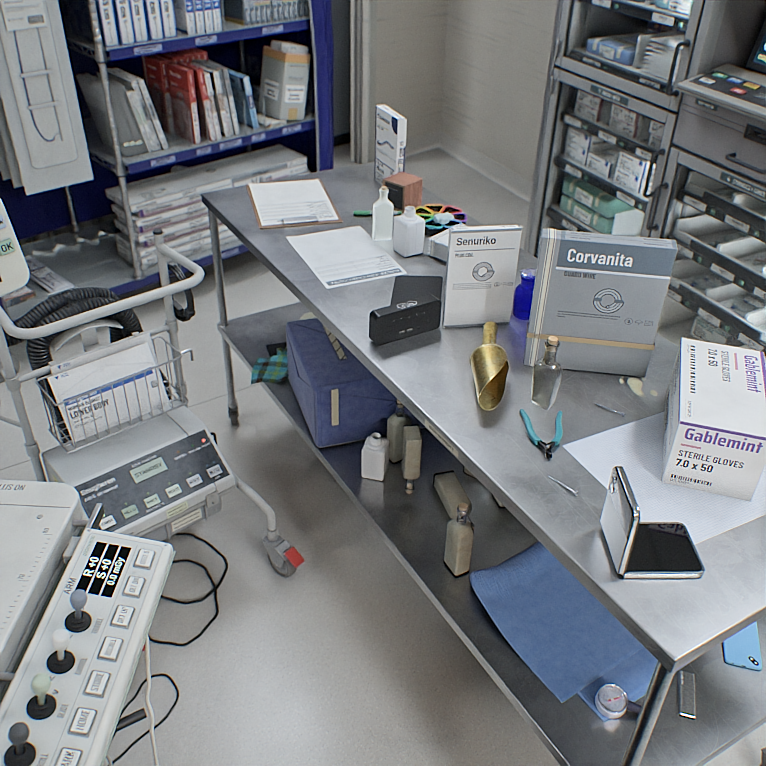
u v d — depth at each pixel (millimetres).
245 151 4163
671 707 1515
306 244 2088
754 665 1585
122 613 1223
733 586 1189
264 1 3200
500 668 1575
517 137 4558
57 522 1370
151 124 3135
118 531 1972
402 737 1906
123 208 3163
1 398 2949
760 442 1271
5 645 1174
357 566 2335
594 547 1246
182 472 2095
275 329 2581
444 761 1861
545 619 1669
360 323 1775
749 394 1356
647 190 2723
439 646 2118
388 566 2338
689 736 1468
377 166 2428
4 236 1469
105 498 1990
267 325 2600
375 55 4612
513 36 4366
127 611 1228
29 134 2839
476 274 1700
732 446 1290
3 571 1280
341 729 1919
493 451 1428
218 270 2476
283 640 2121
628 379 1623
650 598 1167
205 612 2188
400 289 1895
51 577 1327
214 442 2164
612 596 1169
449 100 5084
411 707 1971
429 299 1720
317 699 1982
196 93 3206
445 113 5163
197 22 3029
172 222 3384
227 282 3713
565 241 1488
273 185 2402
